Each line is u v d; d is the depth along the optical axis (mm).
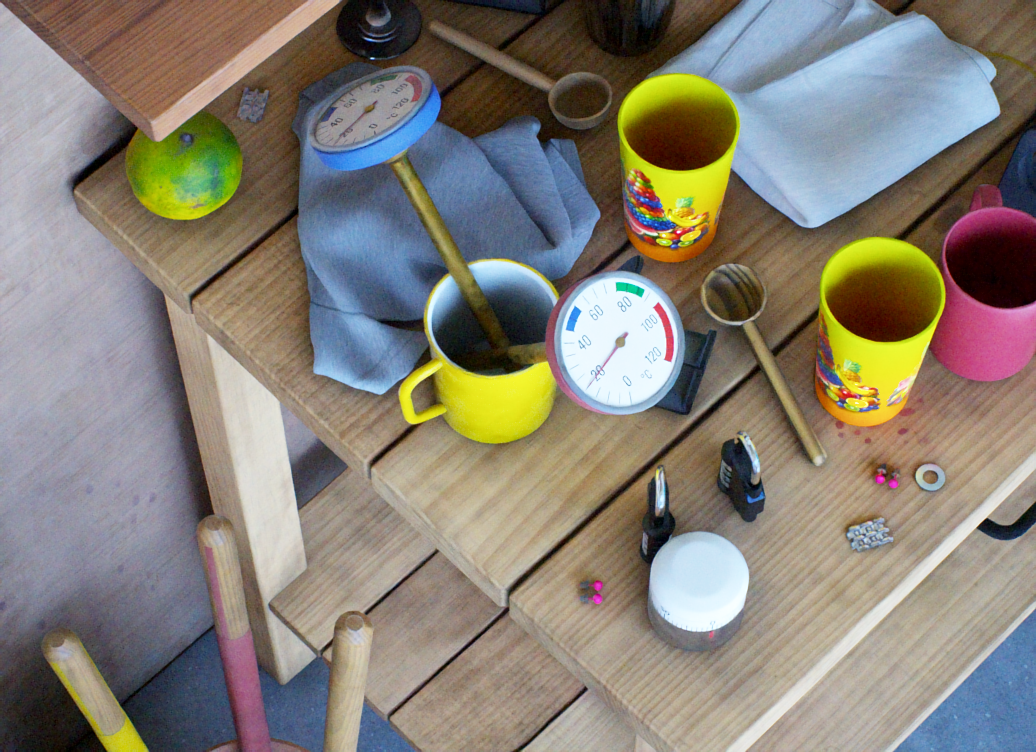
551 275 1881
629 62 1987
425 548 2507
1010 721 2636
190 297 1899
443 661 2455
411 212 1883
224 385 2121
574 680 2445
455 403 1802
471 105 1969
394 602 2481
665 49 1992
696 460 1832
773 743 2415
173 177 1875
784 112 1944
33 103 1844
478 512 1814
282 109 1968
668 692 1753
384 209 1880
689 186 1808
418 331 1874
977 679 2658
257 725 2162
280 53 1991
